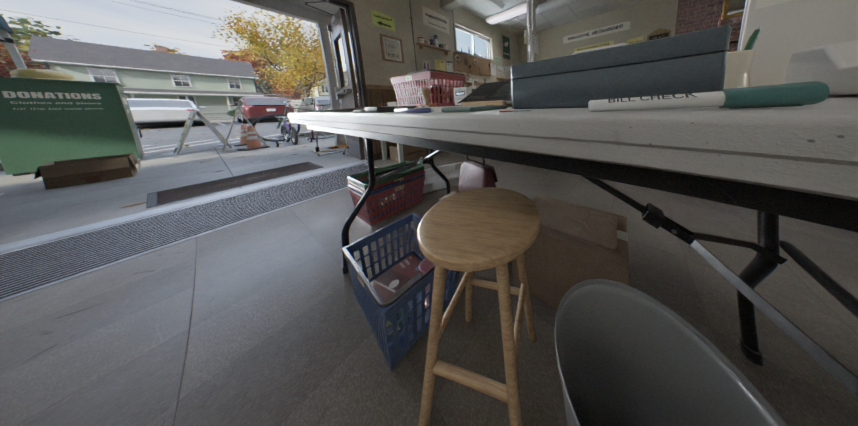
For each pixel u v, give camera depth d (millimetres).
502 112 285
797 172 122
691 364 403
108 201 2081
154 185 2396
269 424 566
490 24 4860
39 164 3306
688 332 401
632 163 163
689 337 400
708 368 383
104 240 1459
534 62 368
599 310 474
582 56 321
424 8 3377
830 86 279
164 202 1912
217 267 1078
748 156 129
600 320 475
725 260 944
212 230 1397
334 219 1369
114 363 772
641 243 1023
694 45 252
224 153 3864
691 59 254
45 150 3317
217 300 903
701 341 389
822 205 149
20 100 3244
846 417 576
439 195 1617
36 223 1814
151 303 951
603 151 175
